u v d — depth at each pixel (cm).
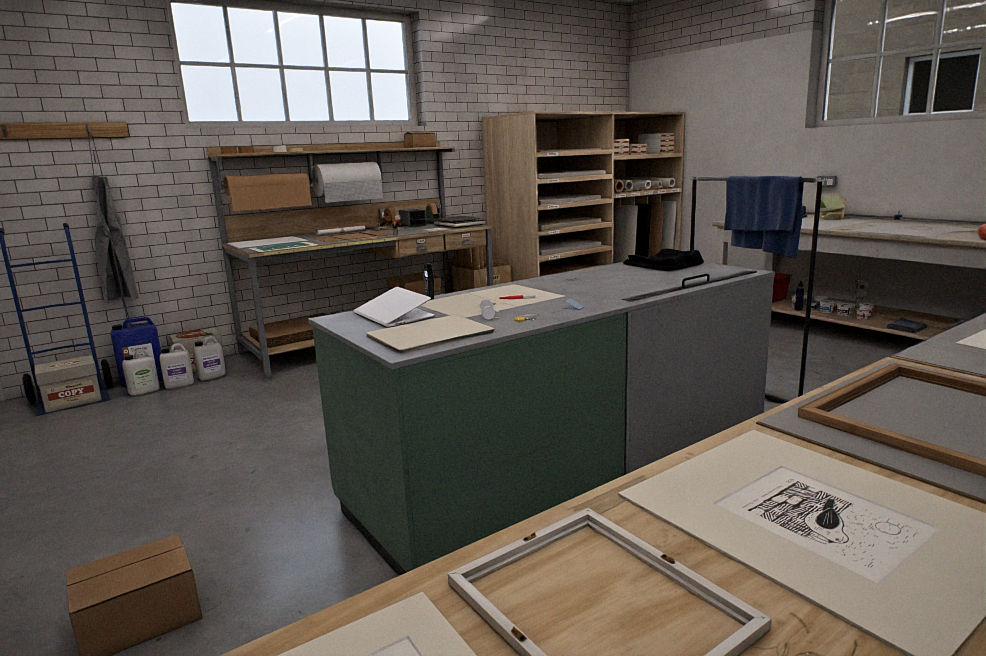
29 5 394.9
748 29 578.0
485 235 535.8
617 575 89.6
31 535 266.5
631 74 697.7
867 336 491.6
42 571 242.1
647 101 686.8
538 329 230.5
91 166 430.3
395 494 217.7
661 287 289.1
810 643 75.9
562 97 653.3
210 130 468.8
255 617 213.5
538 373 234.7
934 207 483.1
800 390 360.0
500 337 221.1
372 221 555.4
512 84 614.9
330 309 550.8
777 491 108.9
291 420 375.6
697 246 668.9
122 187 443.2
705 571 89.7
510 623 78.9
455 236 518.8
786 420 135.7
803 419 135.8
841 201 518.6
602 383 256.2
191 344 461.9
